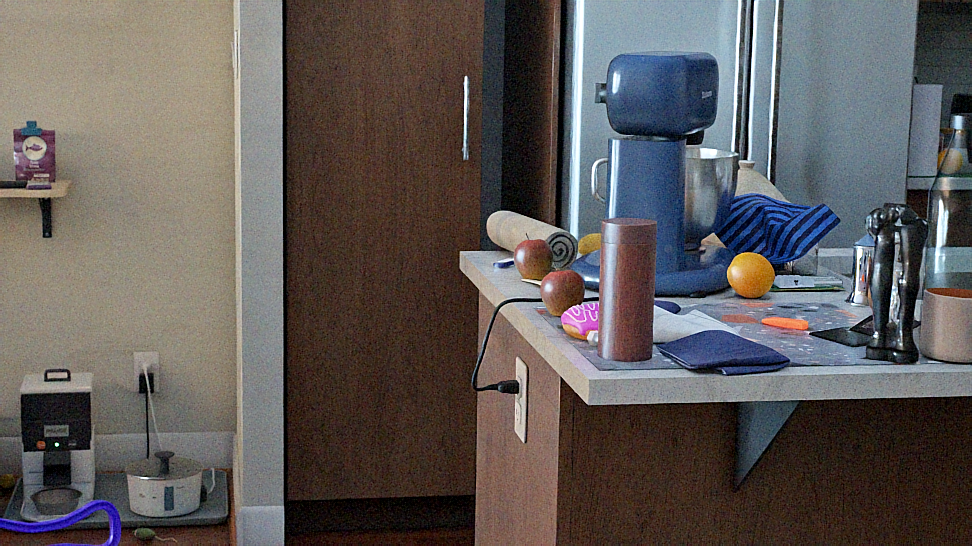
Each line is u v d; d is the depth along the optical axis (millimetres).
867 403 2176
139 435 4510
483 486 2699
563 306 2146
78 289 4421
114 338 4460
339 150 3851
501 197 4558
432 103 3868
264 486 3881
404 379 3975
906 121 3885
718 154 2587
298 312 3903
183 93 4376
